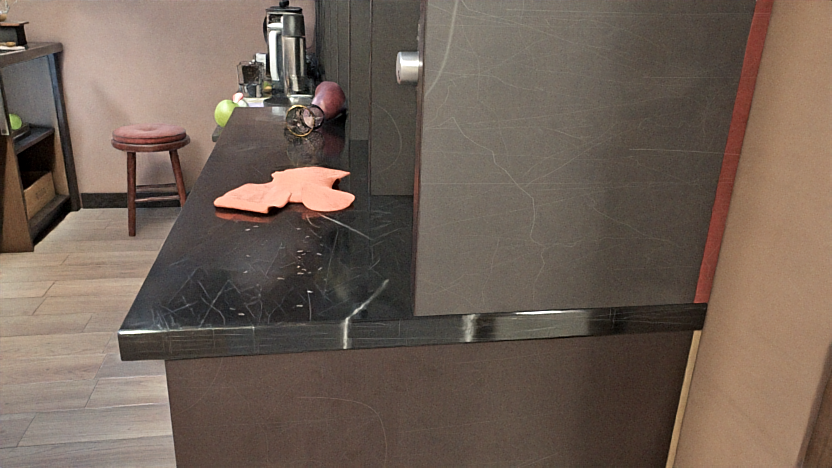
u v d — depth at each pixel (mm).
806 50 507
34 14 3115
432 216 553
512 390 632
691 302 630
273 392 589
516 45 514
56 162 3292
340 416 610
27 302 2436
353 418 613
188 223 794
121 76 3274
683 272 616
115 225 3242
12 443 1696
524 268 586
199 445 595
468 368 615
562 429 660
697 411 660
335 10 1886
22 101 3168
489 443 651
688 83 550
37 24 3132
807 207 510
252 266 678
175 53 3278
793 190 523
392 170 921
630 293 614
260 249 723
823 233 495
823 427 484
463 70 514
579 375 640
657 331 633
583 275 599
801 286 518
